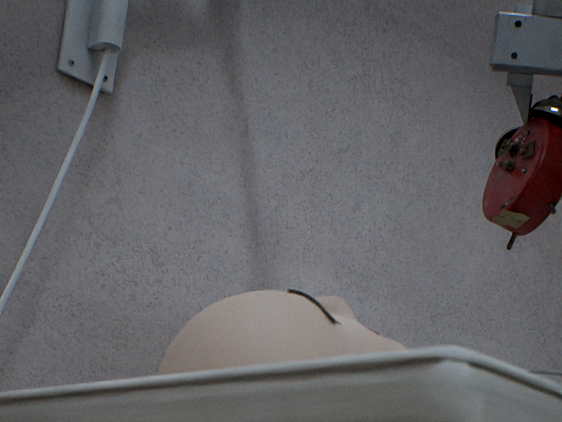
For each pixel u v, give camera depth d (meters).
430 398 0.669
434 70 1.925
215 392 0.777
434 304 1.903
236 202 1.667
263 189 1.698
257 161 1.693
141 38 1.581
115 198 1.546
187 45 1.626
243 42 1.686
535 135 1.363
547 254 2.082
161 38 1.600
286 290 1.717
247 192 1.680
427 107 1.911
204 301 1.627
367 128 1.828
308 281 1.743
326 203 1.770
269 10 1.718
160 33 1.600
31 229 1.470
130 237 1.558
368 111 1.831
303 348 0.970
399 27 1.879
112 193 1.544
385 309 1.836
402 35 1.883
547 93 2.100
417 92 1.898
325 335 0.988
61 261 1.494
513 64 1.355
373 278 1.823
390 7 1.869
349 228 1.797
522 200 1.343
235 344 0.967
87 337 1.513
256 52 1.700
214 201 1.644
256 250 1.686
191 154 1.623
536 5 1.356
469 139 1.970
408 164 1.880
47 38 1.494
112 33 1.491
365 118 1.826
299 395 0.728
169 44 1.608
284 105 1.728
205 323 0.993
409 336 1.866
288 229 1.723
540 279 2.068
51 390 0.890
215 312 0.998
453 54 1.954
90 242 1.521
